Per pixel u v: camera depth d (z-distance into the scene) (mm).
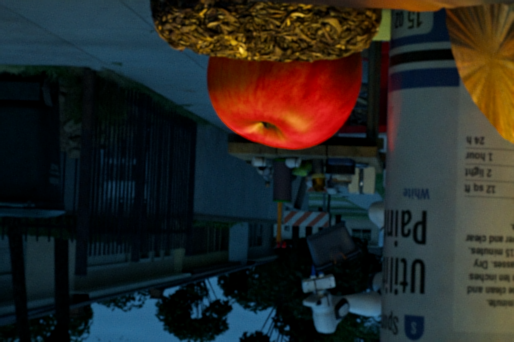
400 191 484
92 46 6633
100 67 7479
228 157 13069
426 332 469
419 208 475
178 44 408
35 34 6277
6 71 7864
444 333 466
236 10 368
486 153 469
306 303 4783
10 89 7883
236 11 367
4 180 7771
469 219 467
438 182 471
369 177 4352
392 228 488
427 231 472
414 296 474
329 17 372
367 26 387
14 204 7639
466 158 468
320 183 3969
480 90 409
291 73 518
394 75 495
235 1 367
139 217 8981
